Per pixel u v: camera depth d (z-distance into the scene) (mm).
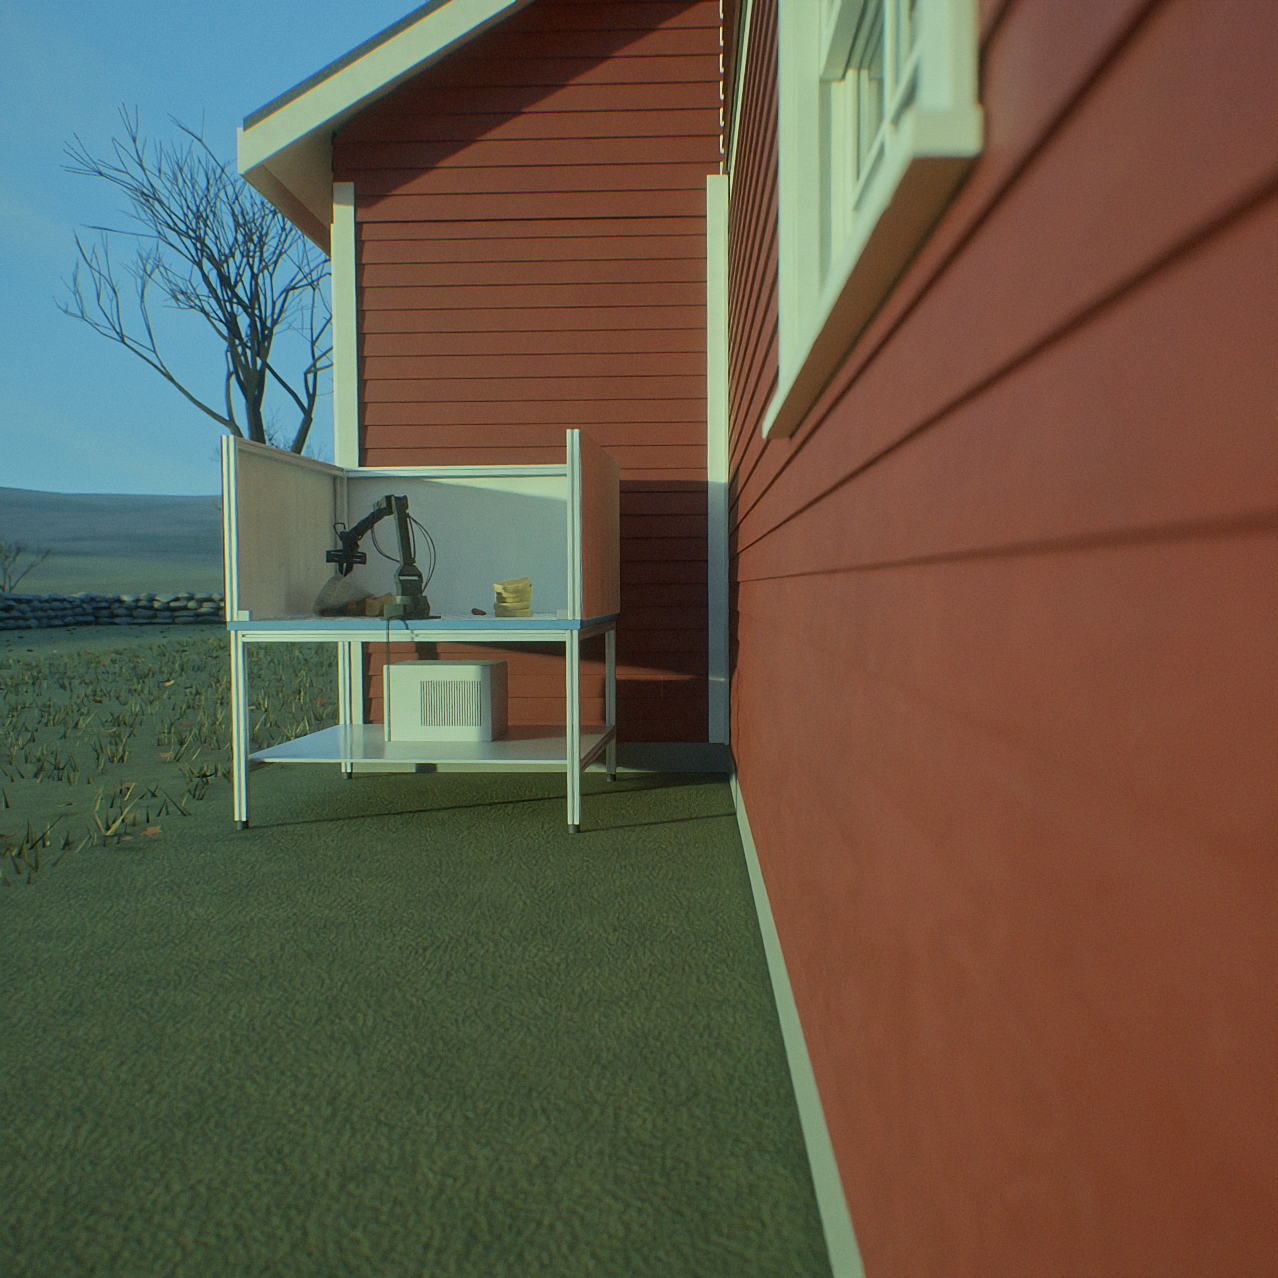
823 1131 1610
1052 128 609
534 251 5499
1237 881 414
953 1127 834
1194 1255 441
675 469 5528
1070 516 570
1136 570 507
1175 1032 451
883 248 948
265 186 5497
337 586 4848
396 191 5496
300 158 5602
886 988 1118
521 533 5372
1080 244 560
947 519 847
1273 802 374
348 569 4787
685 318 5488
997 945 733
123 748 6148
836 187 2030
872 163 1753
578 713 4181
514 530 5371
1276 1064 377
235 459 4240
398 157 5491
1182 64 453
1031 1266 648
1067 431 587
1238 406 401
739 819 4279
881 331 1119
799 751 1988
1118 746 508
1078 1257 582
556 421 5530
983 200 731
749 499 3595
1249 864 406
